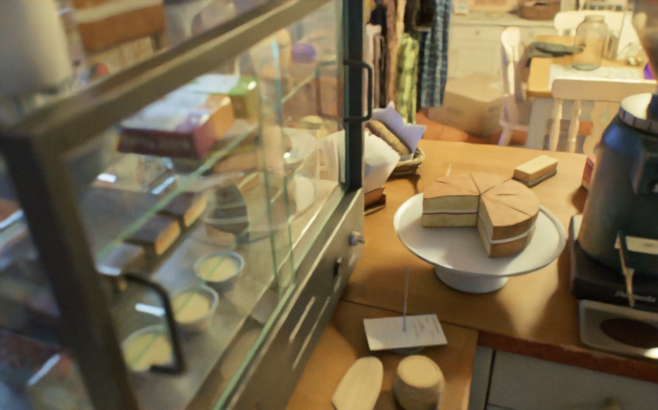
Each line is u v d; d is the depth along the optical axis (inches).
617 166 35.10
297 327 31.26
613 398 36.38
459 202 39.11
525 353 36.33
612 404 36.09
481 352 38.69
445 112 158.46
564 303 38.41
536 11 168.74
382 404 31.99
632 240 35.61
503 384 39.38
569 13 126.57
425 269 42.73
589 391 36.84
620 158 34.74
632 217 35.41
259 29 21.56
